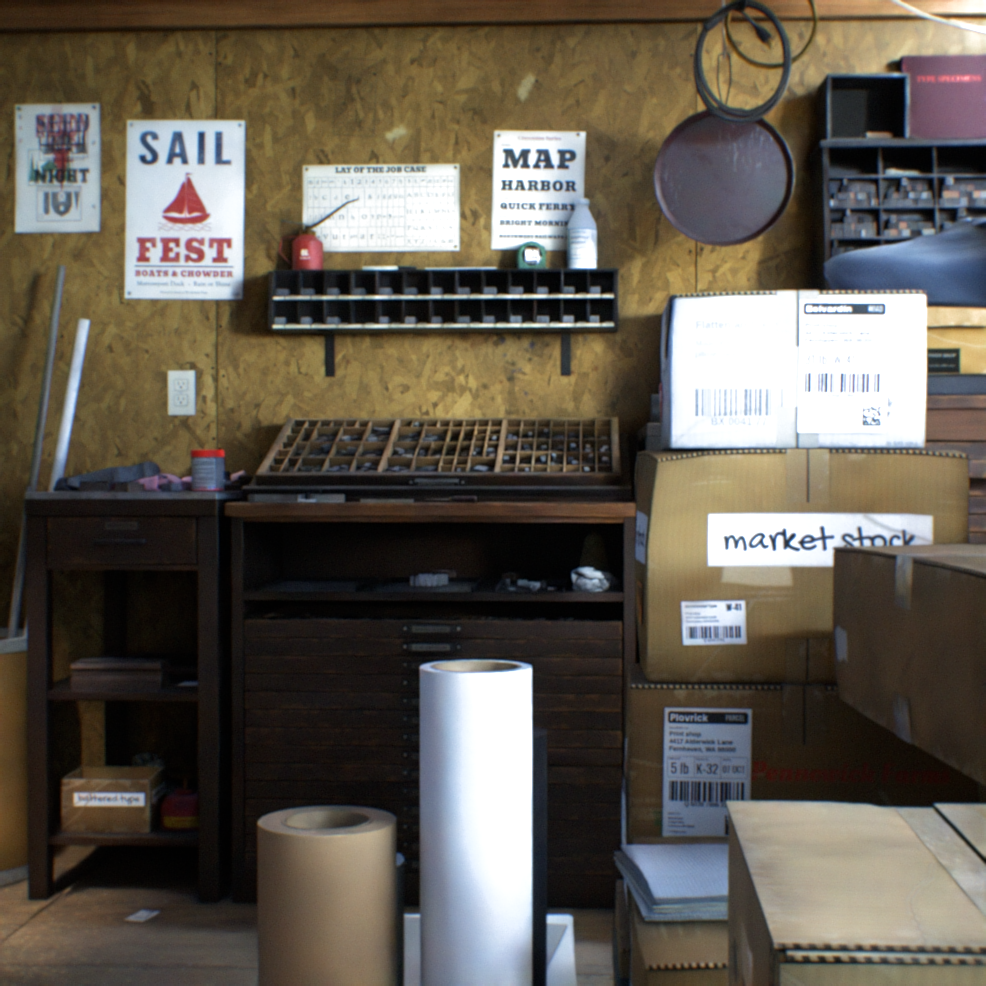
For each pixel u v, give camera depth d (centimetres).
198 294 400.8
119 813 347.8
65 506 341.2
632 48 393.7
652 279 394.5
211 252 400.4
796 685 177.8
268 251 399.8
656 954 125.0
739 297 178.8
